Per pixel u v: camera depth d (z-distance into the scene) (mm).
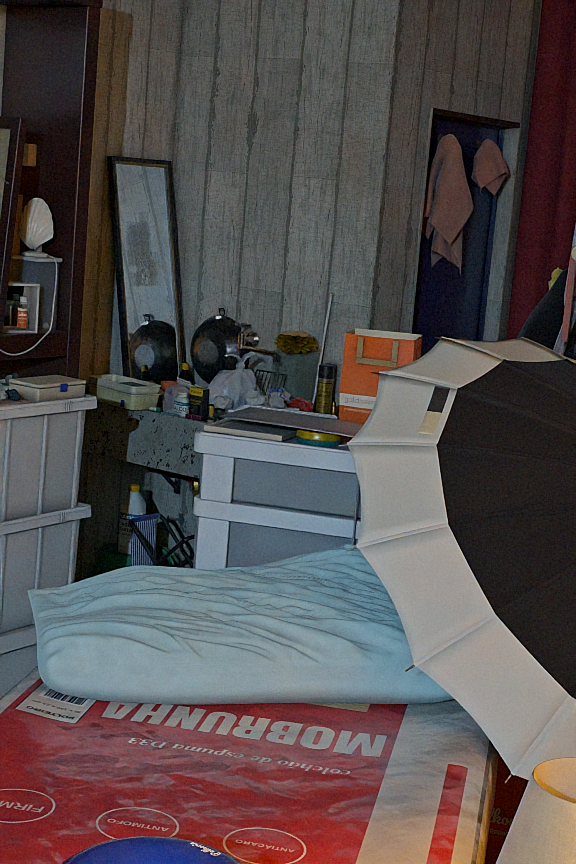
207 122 5556
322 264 5310
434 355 3177
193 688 2674
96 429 5351
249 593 2910
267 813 2287
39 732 2531
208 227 5599
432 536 2718
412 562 2699
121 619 2764
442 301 5794
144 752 2484
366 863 2127
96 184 5347
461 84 5468
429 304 5715
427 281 5673
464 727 2695
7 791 2290
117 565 5487
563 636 2642
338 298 5283
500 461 2834
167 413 5151
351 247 5231
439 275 5741
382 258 5218
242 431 3522
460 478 2808
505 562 2696
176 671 2663
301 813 2300
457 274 5857
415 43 5161
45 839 2135
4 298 4522
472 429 2905
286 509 3526
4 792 2285
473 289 5987
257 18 5378
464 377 3067
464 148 5736
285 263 5405
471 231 5893
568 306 3942
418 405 2974
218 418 5096
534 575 2683
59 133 4742
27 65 4798
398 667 2767
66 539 4352
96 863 1881
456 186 5501
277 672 2717
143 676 2656
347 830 2245
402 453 2853
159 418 5170
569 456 2866
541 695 2596
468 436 2885
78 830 2173
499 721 2580
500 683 2602
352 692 2764
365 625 2814
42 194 4810
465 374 3082
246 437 3511
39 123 4790
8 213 4481
